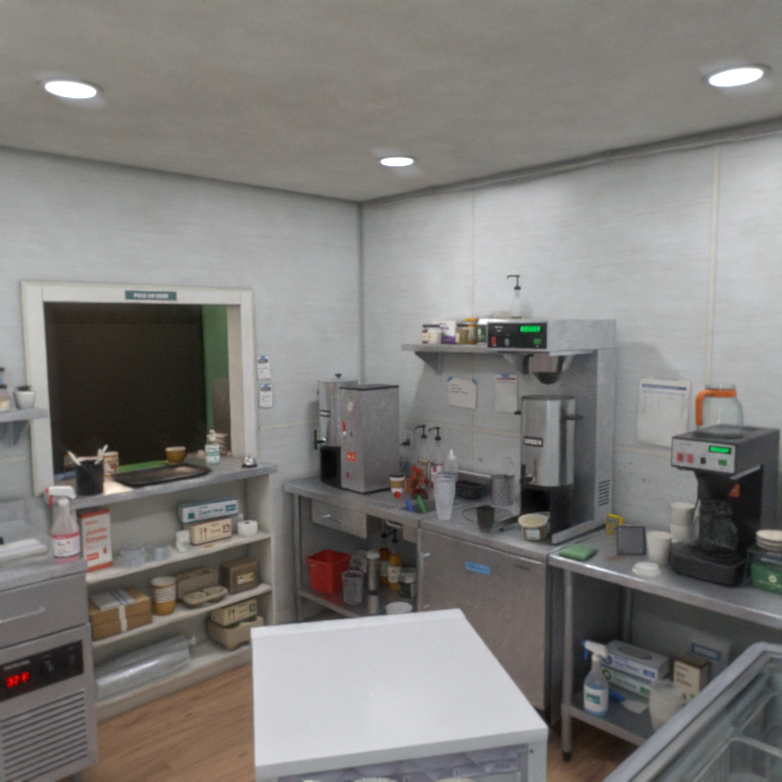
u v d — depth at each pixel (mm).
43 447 2999
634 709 2660
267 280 3751
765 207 2582
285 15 1655
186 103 2300
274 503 3888
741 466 2278
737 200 2650
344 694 1599
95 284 3103
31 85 2116
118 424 5189
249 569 3561
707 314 2764
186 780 2646
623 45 1851
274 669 1718
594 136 2749
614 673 2846
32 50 1850
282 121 2511
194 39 1788
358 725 1474
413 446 4010
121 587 3291
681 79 2114
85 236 3074
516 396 3454
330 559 4033
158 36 1768
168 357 5428
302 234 3891
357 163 3171
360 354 4257
